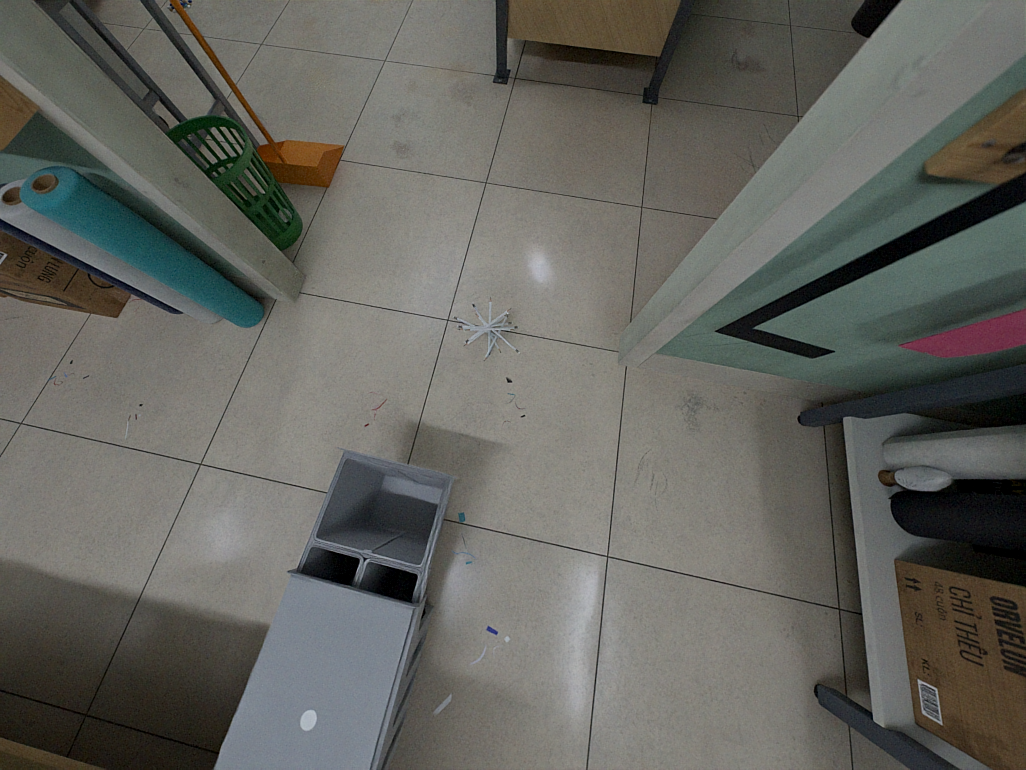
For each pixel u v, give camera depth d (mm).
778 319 638
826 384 854
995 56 260
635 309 1058
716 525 869
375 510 877
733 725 746
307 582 609
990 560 707
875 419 798
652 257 1115
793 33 1453
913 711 632
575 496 892
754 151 1252
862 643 790
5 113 477
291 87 1372
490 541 861
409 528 862
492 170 1232
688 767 725
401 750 737
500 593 826
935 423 794
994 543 593
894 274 482
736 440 933
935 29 270
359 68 1404
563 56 1418
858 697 760
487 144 1271
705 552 850
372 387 986
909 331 593
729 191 1196
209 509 889
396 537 792
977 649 566
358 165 1244
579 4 1145
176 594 830
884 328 599
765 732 742
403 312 1060
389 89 1365
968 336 488
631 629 802
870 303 547
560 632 801
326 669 562
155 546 863
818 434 937
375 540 732
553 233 1147
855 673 773
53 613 819
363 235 1149
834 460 916
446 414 961
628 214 1168
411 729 748
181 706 763
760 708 755
